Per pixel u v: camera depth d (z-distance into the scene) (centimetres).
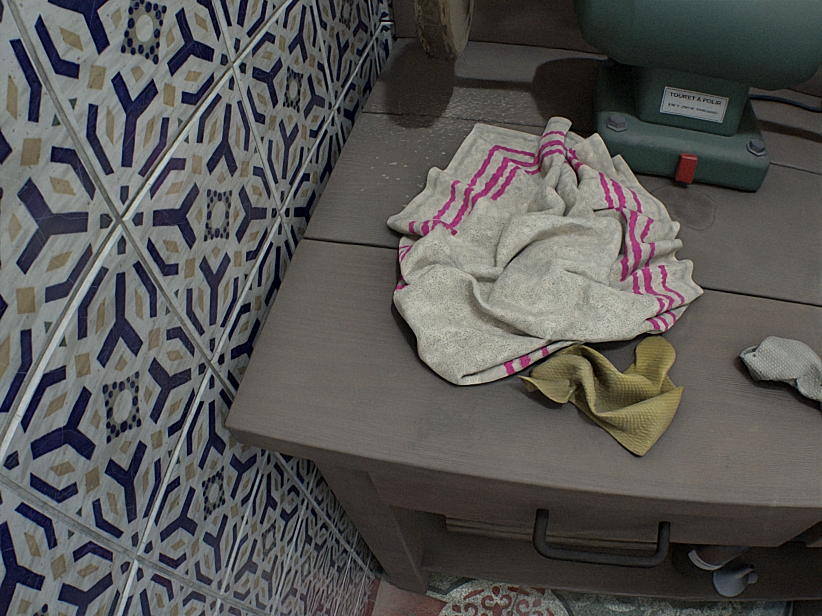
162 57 30.3
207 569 43.0
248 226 44.9
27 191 22.5
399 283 45.5
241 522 49.0
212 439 43.0
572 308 41.2
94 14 23.9
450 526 91.9
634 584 86.6
